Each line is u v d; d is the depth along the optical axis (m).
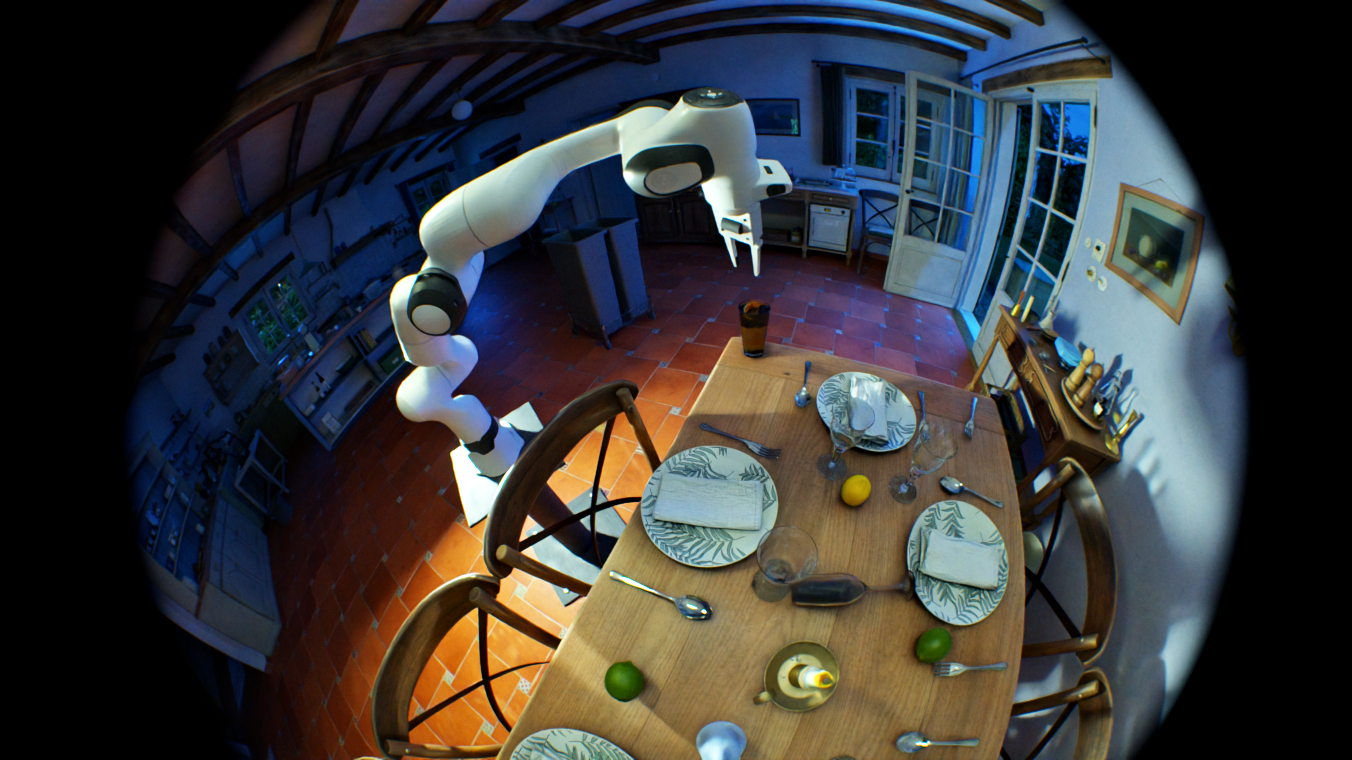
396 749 0.205
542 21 0.926
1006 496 0.517
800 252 3.430
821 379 0.844
